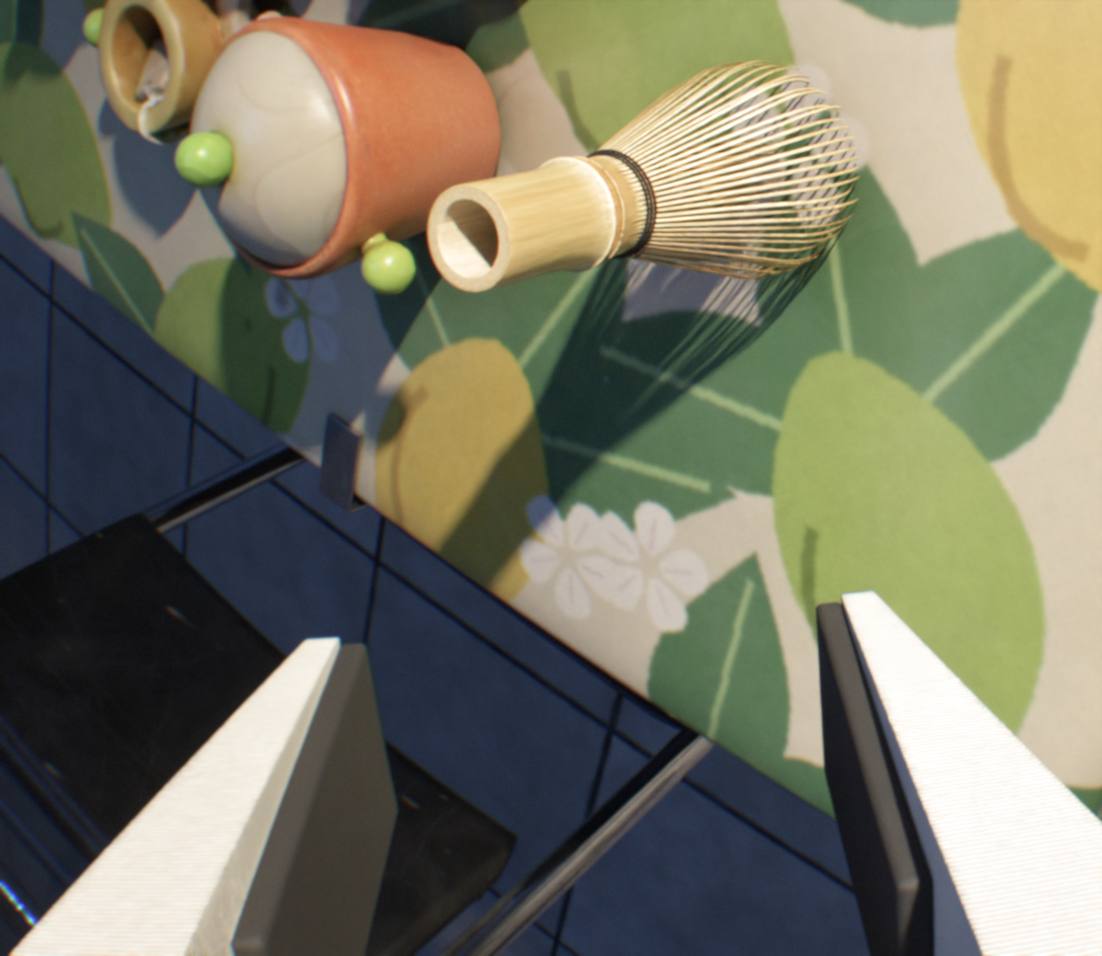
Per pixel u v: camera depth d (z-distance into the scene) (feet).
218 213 1.103
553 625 1.384
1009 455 1.097
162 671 2.206
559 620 1.378
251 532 5.695
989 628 1.137
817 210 1.057
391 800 0.299
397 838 2.060
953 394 1.110
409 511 1.457
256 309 1.522
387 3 1.328
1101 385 1.048
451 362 1.378
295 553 5.562
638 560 1.308
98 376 6.096
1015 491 1.100
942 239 1.088
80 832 1.882
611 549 1.322
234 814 0.215
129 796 1.966
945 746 0.240
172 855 0.200
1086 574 1.084
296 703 0.259
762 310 1.182
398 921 1.912
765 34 1.128
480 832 2.110
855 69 1.095
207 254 1.550
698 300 1.212
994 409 1.095
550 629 1.388
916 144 1.083
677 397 1.245
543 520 1.359
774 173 1.014
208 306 1.568
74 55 1.624
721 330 1.207
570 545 1.348
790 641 1.239
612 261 1.251
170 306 1.607
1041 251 1.050
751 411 1.209
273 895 0.205
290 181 1.065
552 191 0.846
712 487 1.246
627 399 1.274
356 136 1.073
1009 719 1.145
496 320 1.336
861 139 1.105
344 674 0.279
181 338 1.609
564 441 1.323
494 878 2.068
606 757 4.890
